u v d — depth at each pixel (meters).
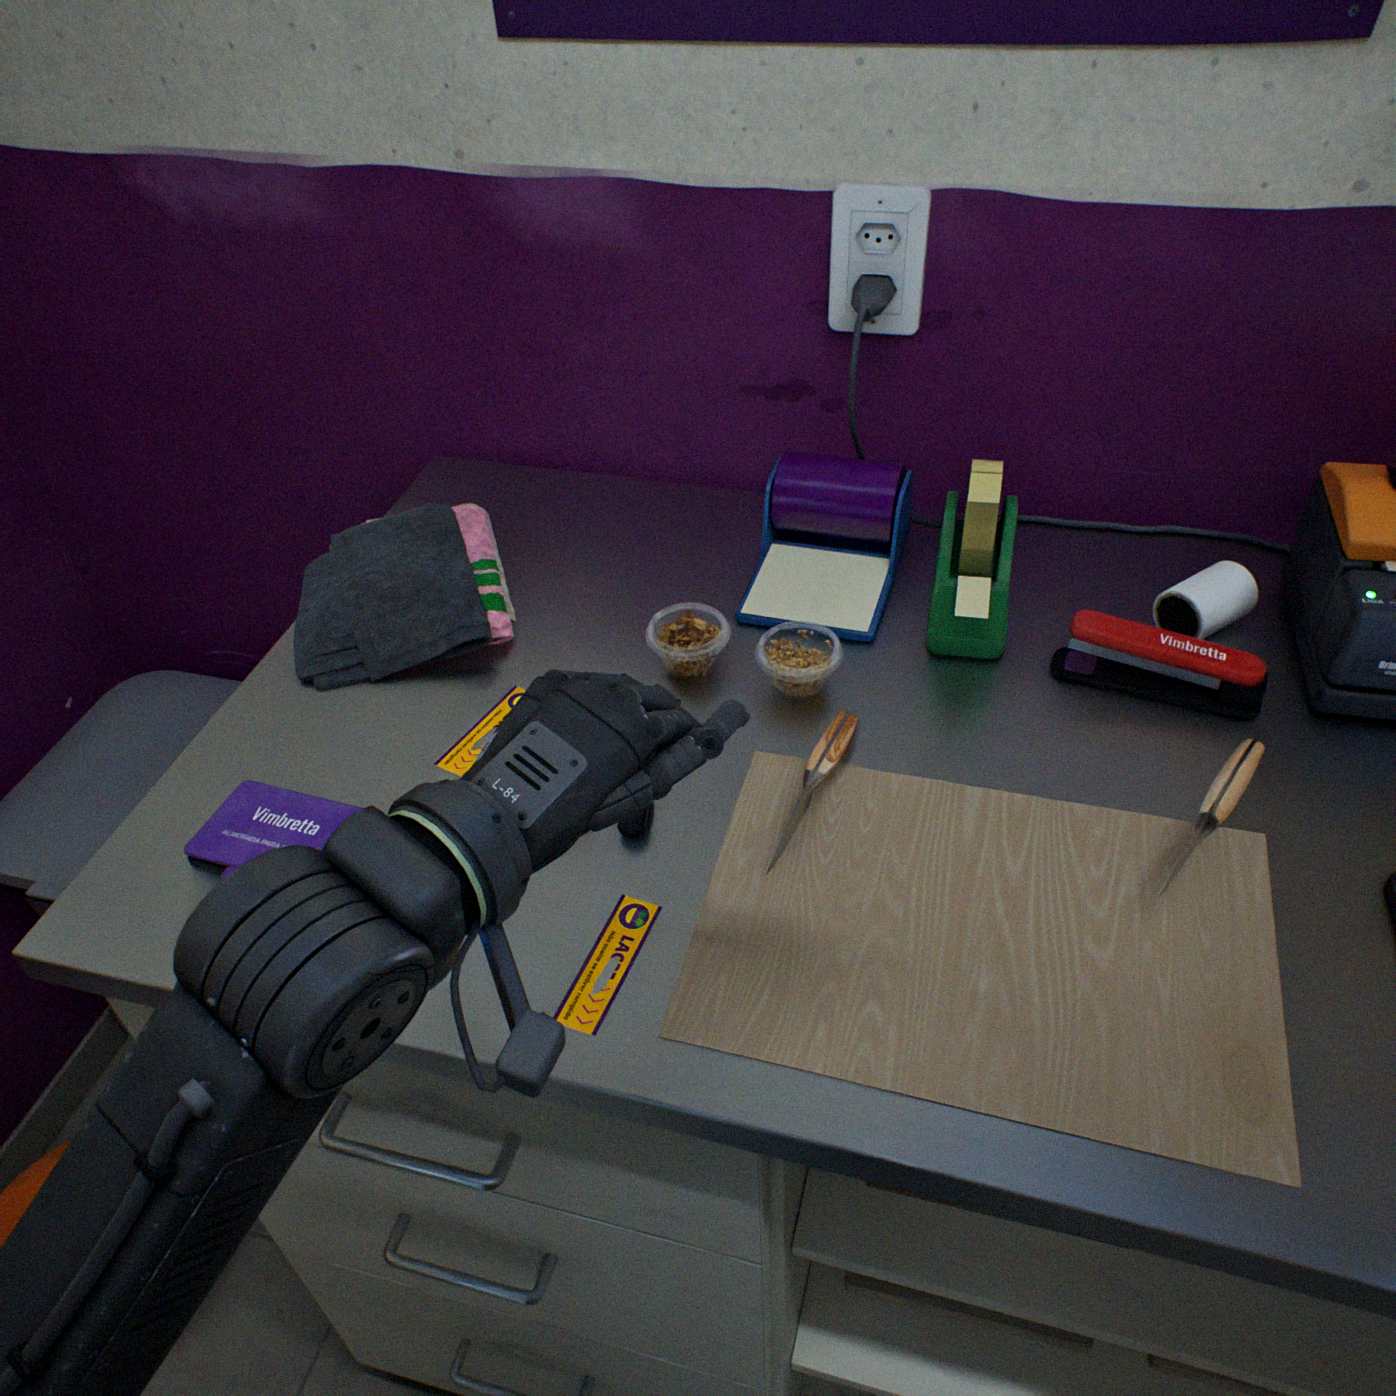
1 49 1.045
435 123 0.975
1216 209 0.857
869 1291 1.030
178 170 1.072
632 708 0.489
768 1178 0.757
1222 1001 0.679
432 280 1.074
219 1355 1.400
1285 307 0.889
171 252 1.134
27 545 1.424
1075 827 0.781
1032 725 0.856
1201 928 0.717
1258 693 0.833
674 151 0.936
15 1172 1.556
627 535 1.069
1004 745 0.842
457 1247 0.958
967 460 1.045
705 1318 0.909
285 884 0.409
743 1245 0.797
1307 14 0.768
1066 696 0.877
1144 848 0.765
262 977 0.390
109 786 1.331
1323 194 0.833
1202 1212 0.593
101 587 1.508
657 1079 0.661
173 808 0.840
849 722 0.848
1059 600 0.963
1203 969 0.695
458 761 0.859
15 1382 0.396
